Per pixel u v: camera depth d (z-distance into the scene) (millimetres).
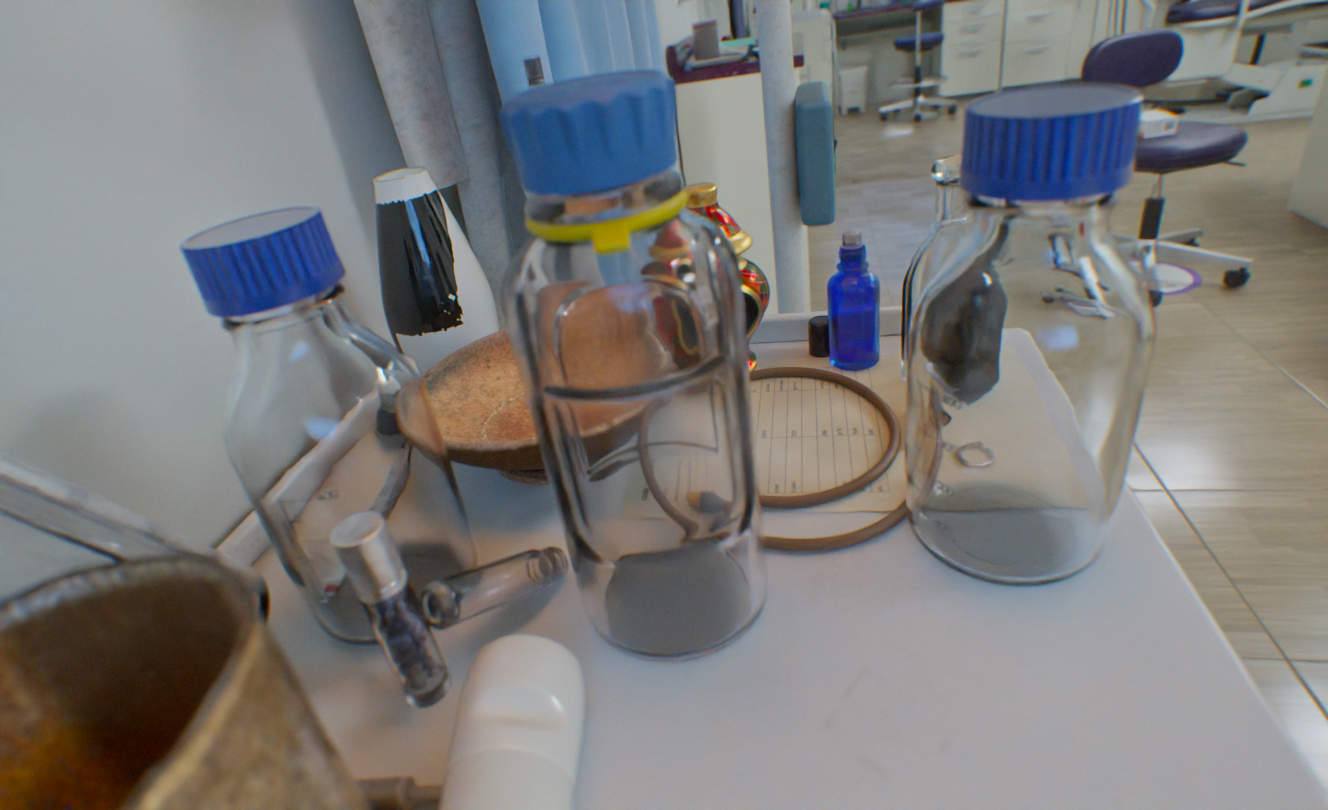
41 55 342
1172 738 234
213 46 444
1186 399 1811
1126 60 2285
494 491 422
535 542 375
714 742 259
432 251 481
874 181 4025
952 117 5203
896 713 258
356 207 582
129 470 379
